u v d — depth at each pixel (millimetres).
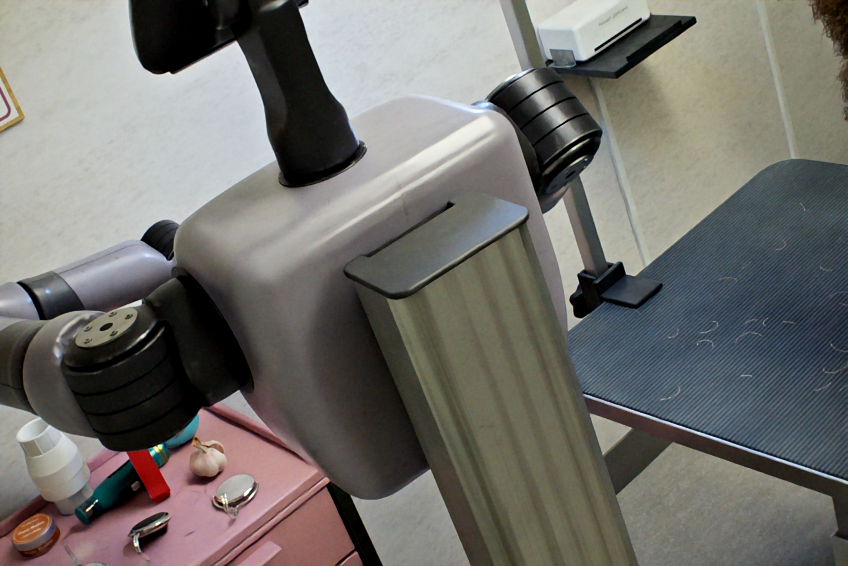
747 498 2651
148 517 1772
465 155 1074
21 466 1934
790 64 2930
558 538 1088
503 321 999
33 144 1857
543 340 1025
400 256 996
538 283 1012
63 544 1731
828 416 1470
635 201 2680
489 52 2363
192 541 1714
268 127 1095
